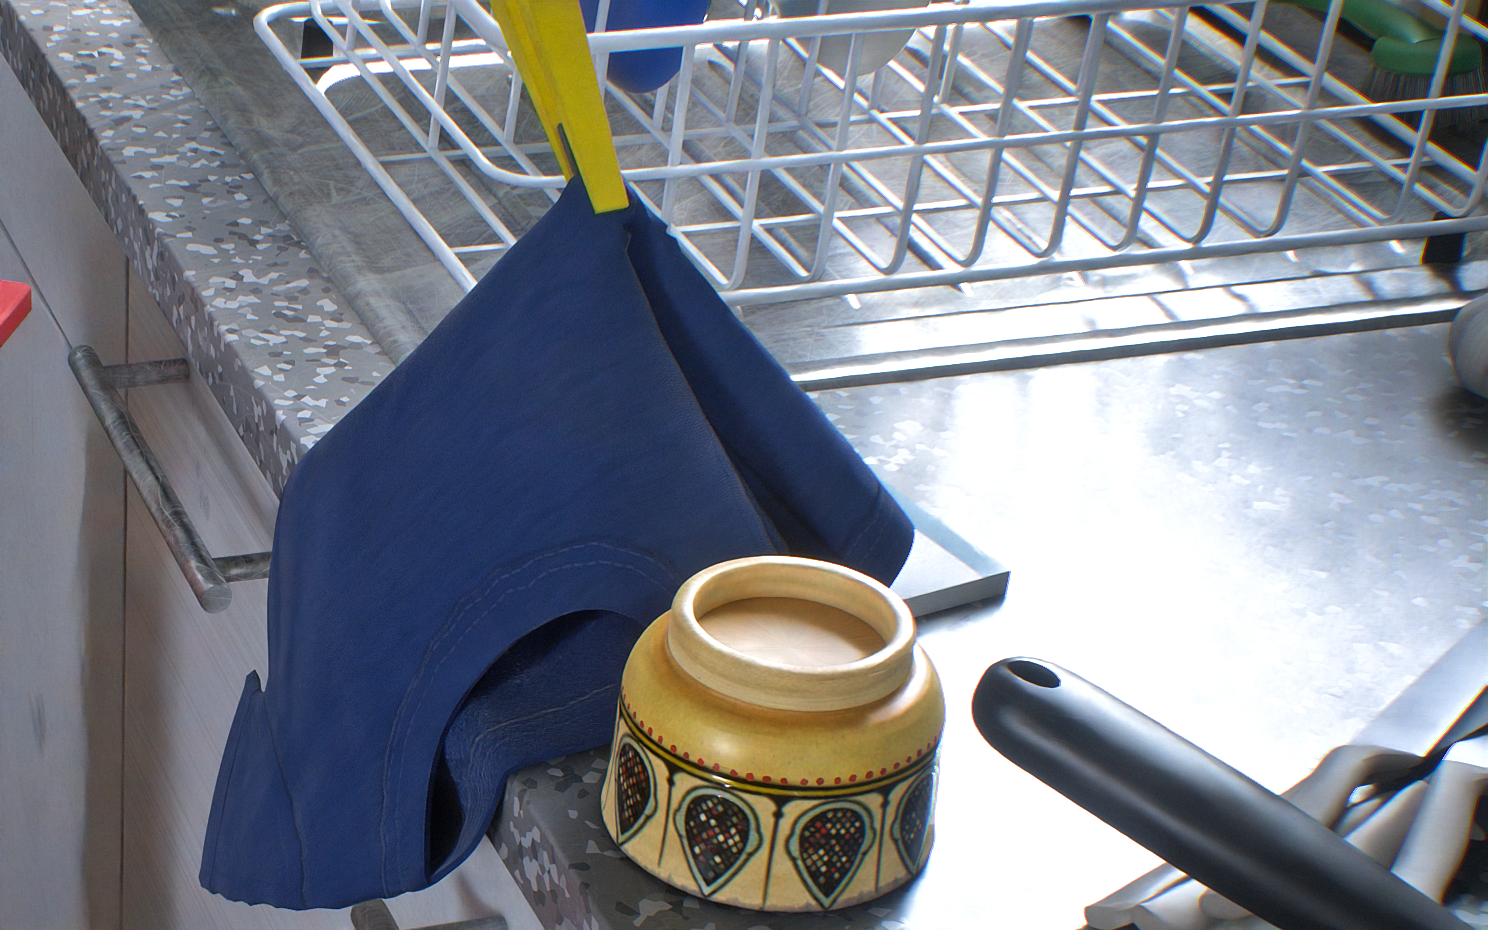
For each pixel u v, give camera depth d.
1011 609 1.010
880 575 0.978
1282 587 1.027
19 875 1.836
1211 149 1.340
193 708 1.396
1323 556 1.044
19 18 1.413
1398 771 0.907
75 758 1.647
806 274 1.160
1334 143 1.349
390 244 1.219
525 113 1.349
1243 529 1.058
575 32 0.933
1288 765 0.939
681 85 1.091
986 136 1.344
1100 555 1.040
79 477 1.555
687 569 0.935
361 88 1.367
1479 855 0.903
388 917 1.033
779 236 1.248
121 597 1.501
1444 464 1.101
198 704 1.386
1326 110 1.171
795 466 0.968
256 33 1.399
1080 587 1.022
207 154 1.292
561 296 0.930
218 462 1.304
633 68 1.265
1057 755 0.785
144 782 1.504
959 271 1.166
